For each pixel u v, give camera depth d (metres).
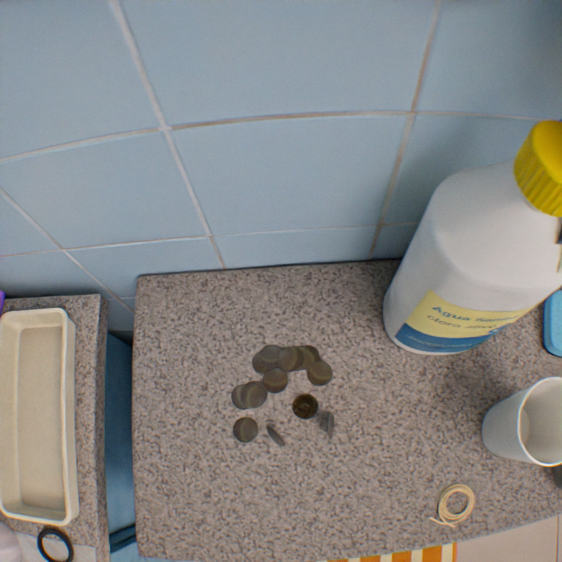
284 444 0.384
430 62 0.212
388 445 0.392
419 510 0.366
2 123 0.233
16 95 0.213
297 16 0.186
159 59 0.207
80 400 0.426
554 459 0.292
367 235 0.413
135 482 0.394
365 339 0.430
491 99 0.236
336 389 0.415
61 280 0.485
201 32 0.193
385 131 0.272
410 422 0.398
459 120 0.257
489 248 0.225
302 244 0.427
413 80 0.227
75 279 0.484
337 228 0.400
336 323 0.438
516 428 0.296
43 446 0.406
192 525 0.376
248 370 0.428
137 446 0.407
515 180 0.206
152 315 0.454
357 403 0.409
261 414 0.412
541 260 0.219
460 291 0.260
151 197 0.336
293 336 0.436
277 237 0.411
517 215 0.207
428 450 0.386
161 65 0.211
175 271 0.476
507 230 0.214
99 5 0.168
